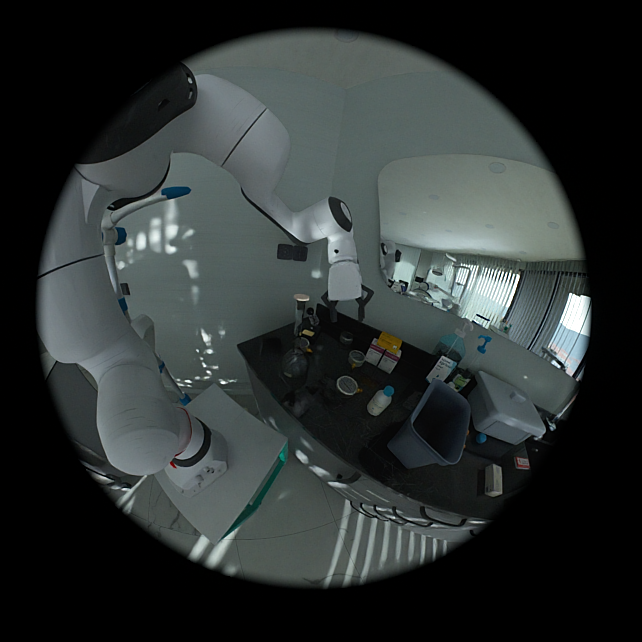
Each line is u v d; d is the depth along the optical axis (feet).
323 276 2.464
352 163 1.489
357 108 0.925
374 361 1.581
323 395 1.139
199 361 2.507
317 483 1.559
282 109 0.920
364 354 1.782
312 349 1.761
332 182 1.822
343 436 0.785
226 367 2.808
